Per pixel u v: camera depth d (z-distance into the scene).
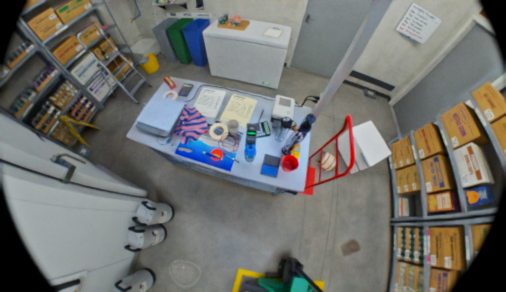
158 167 1.712
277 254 1.316
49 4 0.913
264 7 1.958
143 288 0.845
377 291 1.015
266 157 0.990
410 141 1.564
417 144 1.425
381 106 2.498
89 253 0.614
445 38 1.265
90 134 1.837
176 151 0.971
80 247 0.555
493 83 0.663
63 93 1.371
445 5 0.964
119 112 2.087
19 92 0.899
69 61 1.320
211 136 1.020
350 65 0.746
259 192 1.658
